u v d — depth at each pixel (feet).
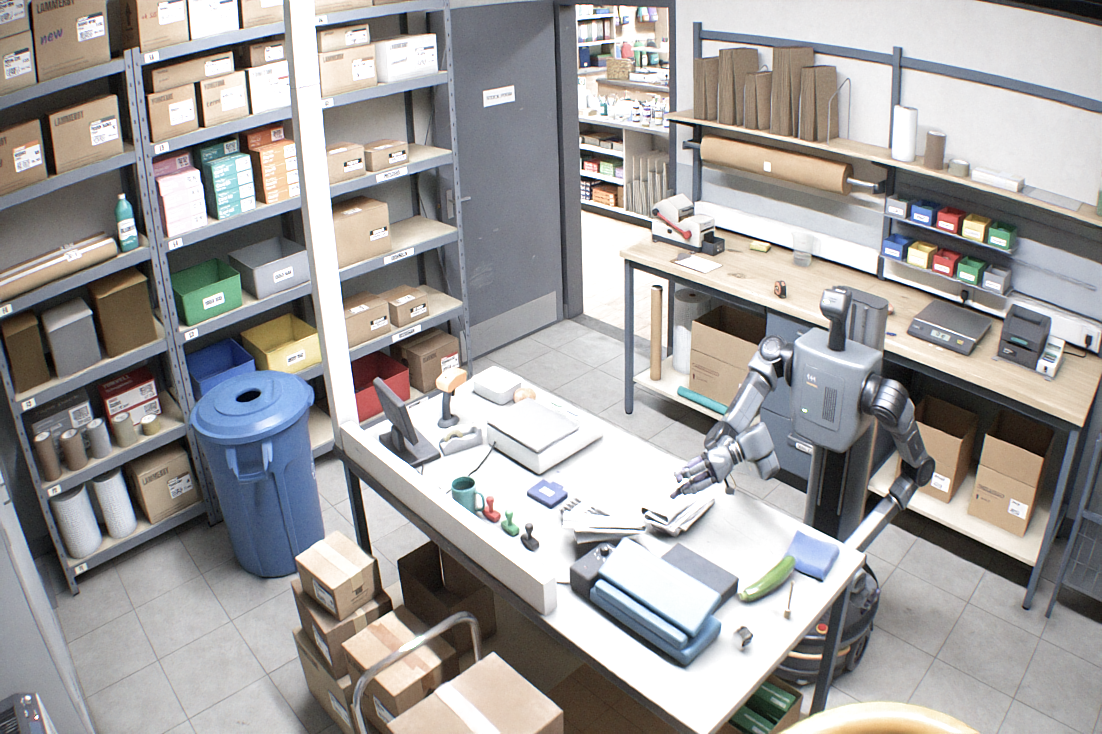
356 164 13.099
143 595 11.034
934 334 10.590
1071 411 8.759
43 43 8.713
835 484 9.345
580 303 19.586
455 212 16.207
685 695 5.854
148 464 11.780
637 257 13.941
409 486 7.938
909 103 11.500
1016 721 8.292
